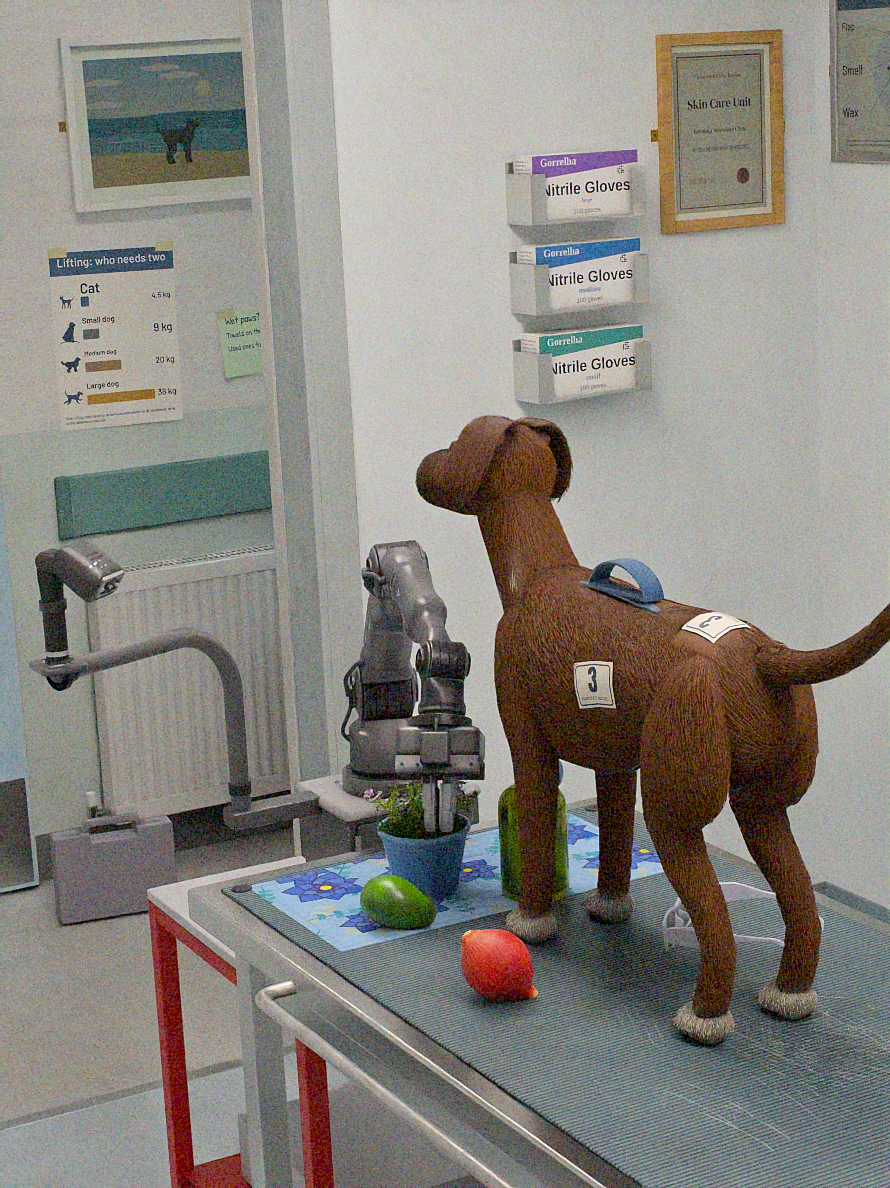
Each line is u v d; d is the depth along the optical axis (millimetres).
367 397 4091
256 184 4080
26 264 5106
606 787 2526
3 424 5142
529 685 2438
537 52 4141
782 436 4555
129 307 5239
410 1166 3183
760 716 2158
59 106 5082
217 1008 4579
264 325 4140
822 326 4540
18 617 5236
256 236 4113
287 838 5583
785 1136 2055
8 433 5151
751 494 4542
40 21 5029
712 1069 2199
